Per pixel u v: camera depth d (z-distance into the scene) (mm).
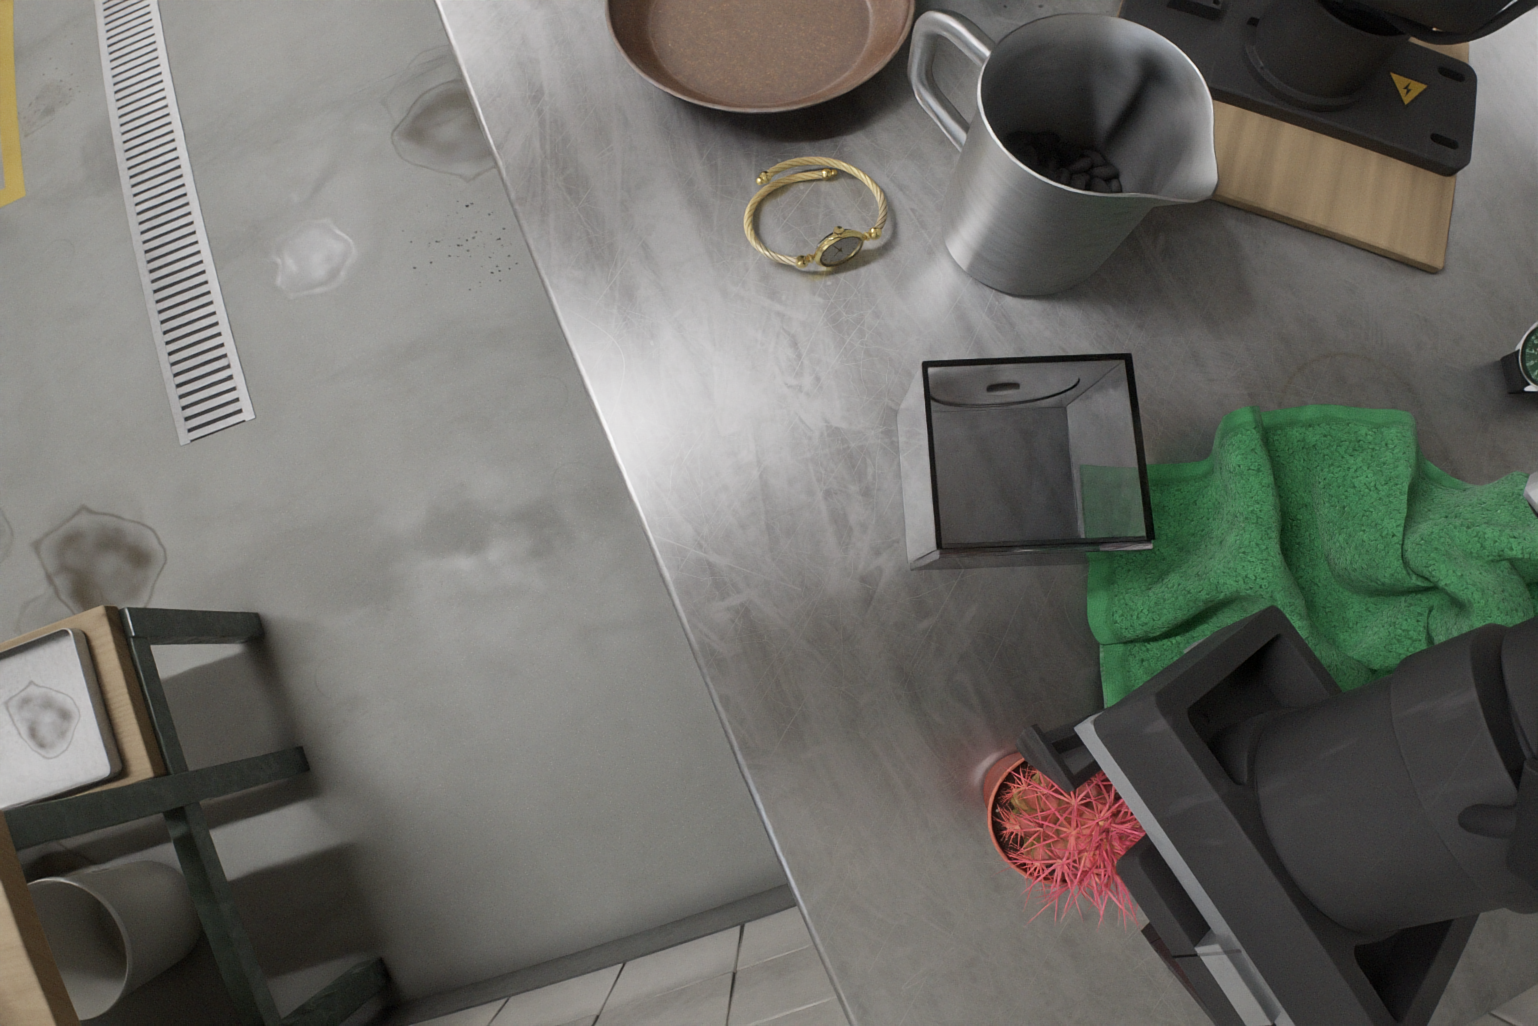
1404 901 155
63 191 1354
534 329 1289
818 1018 715
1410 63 400
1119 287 401
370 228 1324
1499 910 348
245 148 1356
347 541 1240
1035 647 374
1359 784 160
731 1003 810
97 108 1382
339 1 1403
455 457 1258
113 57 1398
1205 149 302
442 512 1244
